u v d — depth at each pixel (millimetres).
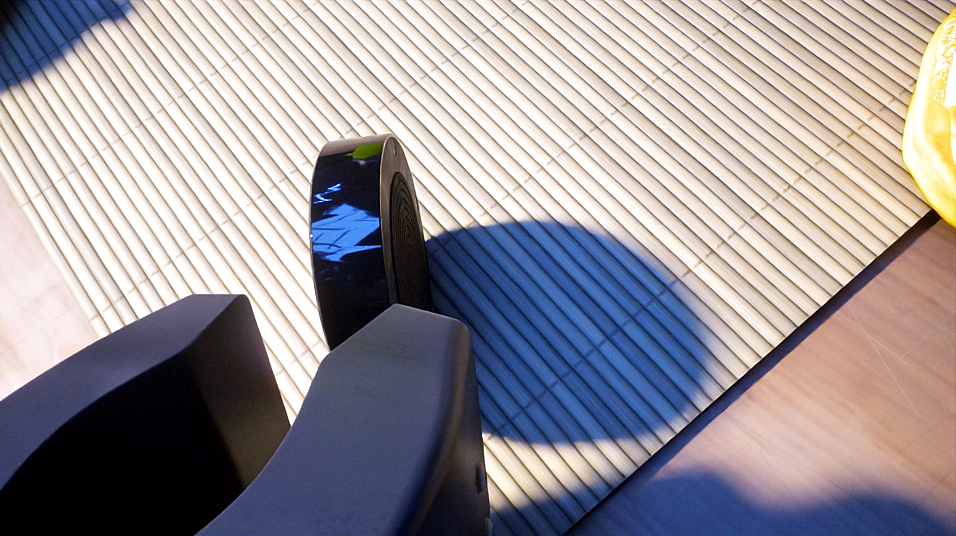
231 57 300
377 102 282
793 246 239
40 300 272
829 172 247
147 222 274
